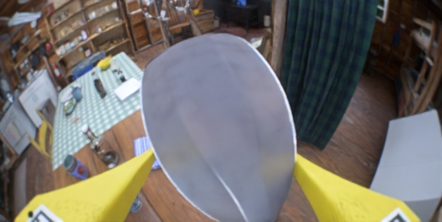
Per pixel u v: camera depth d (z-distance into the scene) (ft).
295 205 3.466
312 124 4.033
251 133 0.257
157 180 1.784
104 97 3.071
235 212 0.261
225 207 0.262
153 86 0.320
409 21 3.839
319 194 0.192
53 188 3.430
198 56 0.319
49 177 3.734
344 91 2.914
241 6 10.935
